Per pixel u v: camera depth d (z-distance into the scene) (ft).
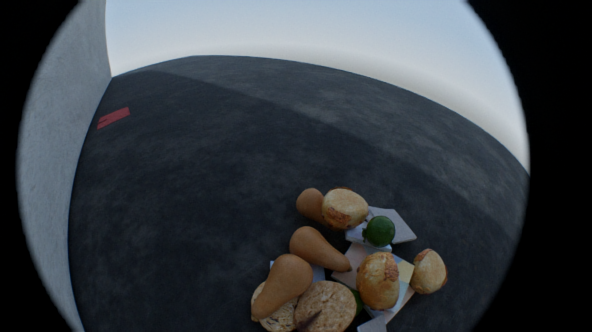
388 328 0.693
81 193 1.416
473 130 3.753
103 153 2.063
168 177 1.712
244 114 2.983
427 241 1.140
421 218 1.333
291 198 1.549
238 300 0.897
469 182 1.712
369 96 4.482
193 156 2.006
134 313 0.706
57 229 0.796
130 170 1.778
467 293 0.659
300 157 2.029
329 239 1.236
